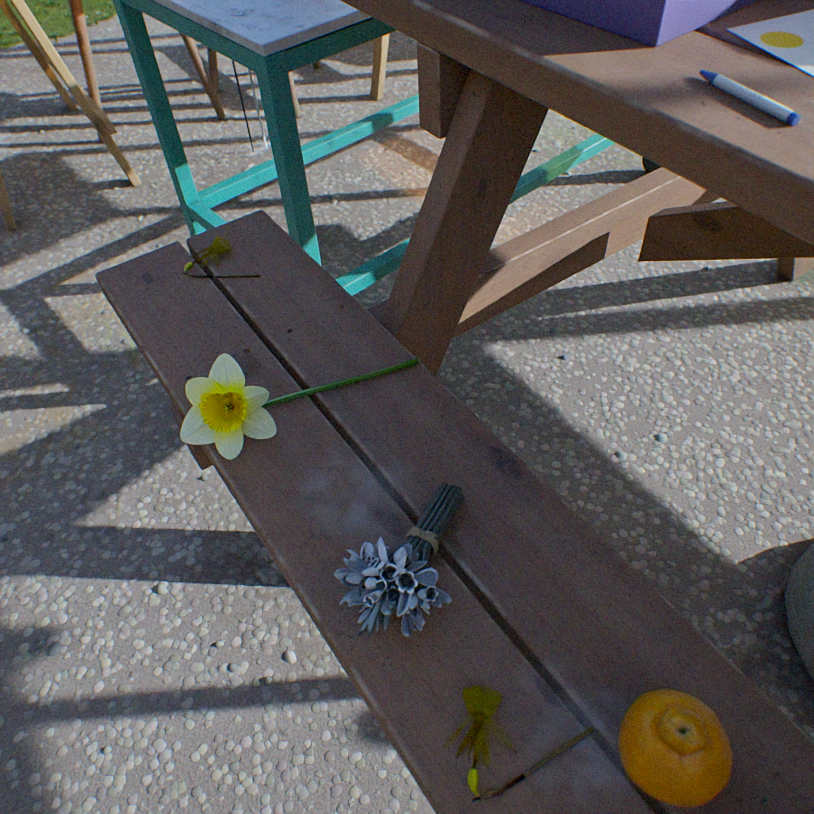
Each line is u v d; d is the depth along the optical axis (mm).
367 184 1835
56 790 893
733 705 510
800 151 451
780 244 844
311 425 707
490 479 653
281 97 935
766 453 1198
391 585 544
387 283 1554
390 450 681
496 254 947
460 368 1367
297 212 1061
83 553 1125
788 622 985
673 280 1518
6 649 1022
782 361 1342
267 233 938
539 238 967
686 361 1353
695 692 517
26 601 1073
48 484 1221
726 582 1043
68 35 2634
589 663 534
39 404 1352
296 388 743
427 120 740
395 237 1670
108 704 963
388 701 522
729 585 1040
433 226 767
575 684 524
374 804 867
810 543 1080
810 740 492
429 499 641
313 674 978
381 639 554
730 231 894
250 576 1084
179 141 1339
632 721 458
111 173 1932
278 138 973
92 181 1907
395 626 561
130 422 1310
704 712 448
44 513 1180
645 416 1265
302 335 799
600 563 590
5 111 2222
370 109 2121
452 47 649
